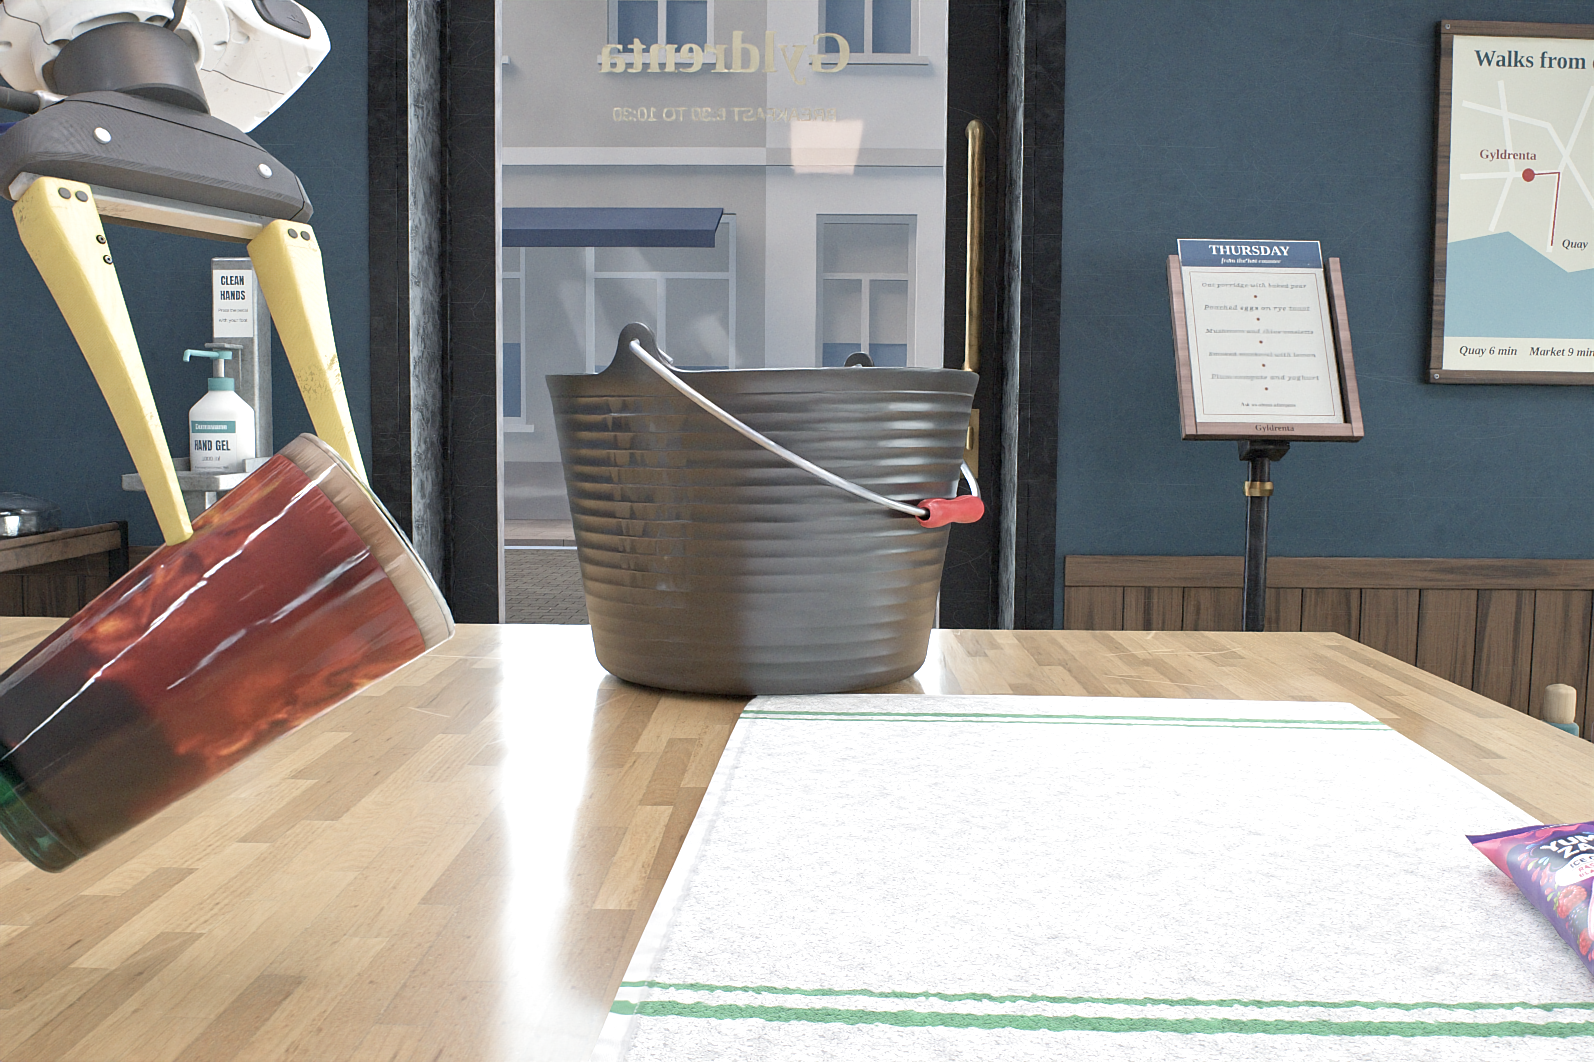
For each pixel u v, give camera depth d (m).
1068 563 2.124
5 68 0.495
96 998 0.450
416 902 0.548
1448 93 2.040
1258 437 1.839
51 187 0.440
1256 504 1.889
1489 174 2.058
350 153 2.094
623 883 0.574
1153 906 0.538
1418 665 2.133
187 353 1.842
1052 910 0.534
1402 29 2.051
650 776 0.743
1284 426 1.835
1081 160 2.077
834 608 0.919
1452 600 2.123
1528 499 2.110
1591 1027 0.426
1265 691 0.981
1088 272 2.091
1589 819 0.665
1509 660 2.129
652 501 0.909
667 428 0.891
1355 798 0.691
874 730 0.838
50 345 2.128
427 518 2.220
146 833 0.629
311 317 0.515
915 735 0.825
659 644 0.933
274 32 0.539
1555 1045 0.414
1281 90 2.062
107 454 2.142
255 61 0.550
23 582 2.160
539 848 0.618
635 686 0.986
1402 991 0.456
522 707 0.912
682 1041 0.420
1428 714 0.906
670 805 0.689
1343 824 0.646
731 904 0.539
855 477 0.903
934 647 1.160
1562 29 2.028
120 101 0.473
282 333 0.521
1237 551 2.125
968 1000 0.451
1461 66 2.045
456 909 0.541
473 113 2.286
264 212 0.525
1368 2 2.048
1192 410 1.845
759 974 0.471
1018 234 2.108
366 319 2.116
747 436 0.863
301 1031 0.430
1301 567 2.118
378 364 2.116
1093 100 2.069
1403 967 0.476
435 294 2.251
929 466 0.946
